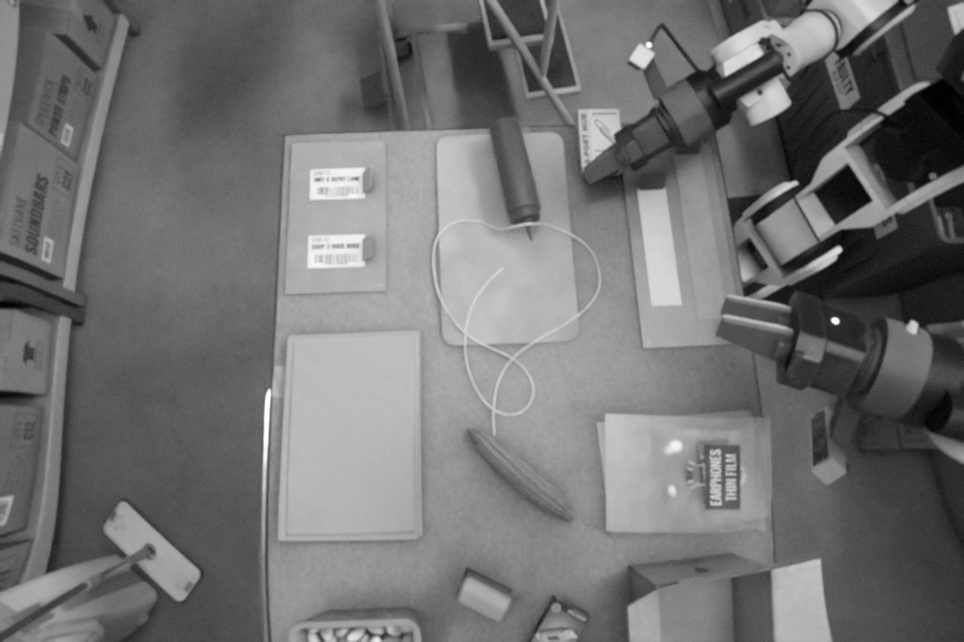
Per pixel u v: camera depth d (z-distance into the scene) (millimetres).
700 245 867
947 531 1565
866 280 1504
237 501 1578
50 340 1557
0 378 1357
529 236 838
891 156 822
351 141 912
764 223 1128
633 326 839
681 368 824
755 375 825
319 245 860
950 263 1346
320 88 1921
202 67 1945
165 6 2026
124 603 1342
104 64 1817
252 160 1849
